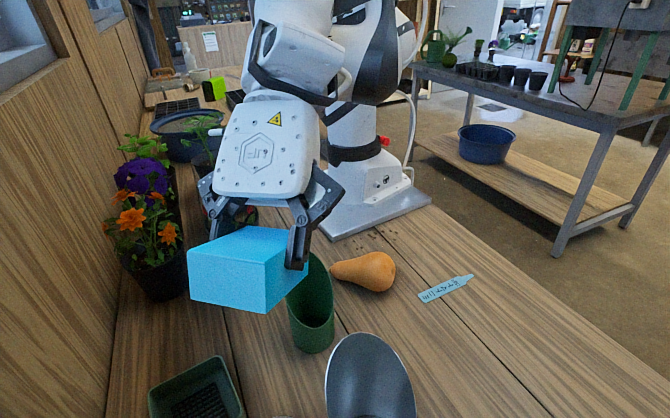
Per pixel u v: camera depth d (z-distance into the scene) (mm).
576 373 453
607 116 1393
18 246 371
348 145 732
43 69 633
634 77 1347
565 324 517
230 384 431
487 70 1971
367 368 364
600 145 1473
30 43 695
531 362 470
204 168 855
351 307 569
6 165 392
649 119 1505
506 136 2478
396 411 385
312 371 477
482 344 497
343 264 605
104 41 1203
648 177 1829
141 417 436
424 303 567
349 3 414
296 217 313
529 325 519
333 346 509
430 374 464
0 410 282
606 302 1579
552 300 557
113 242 687
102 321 528
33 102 508
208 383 466
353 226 729
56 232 464
